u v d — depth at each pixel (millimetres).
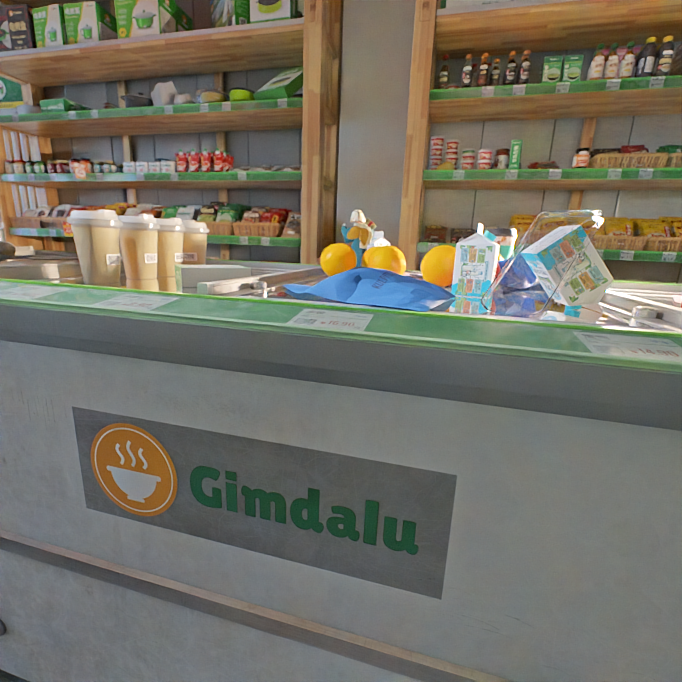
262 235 2427
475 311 1138
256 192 2834
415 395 375
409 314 405
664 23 1858
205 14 2641
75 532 559
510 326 374
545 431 350
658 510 340
